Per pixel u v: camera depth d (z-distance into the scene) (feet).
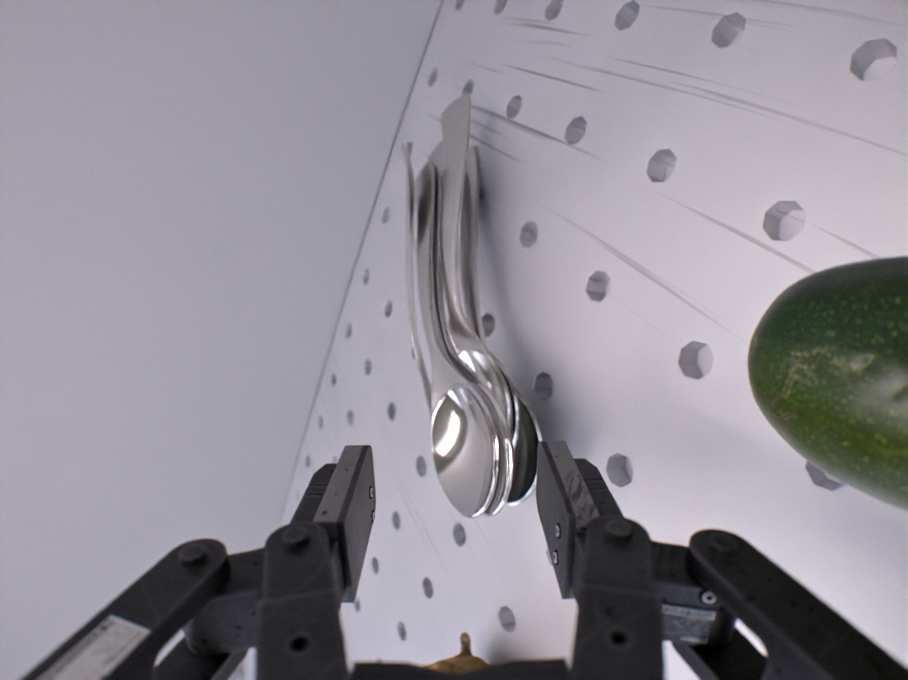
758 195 0.460
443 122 0.852
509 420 0.642
